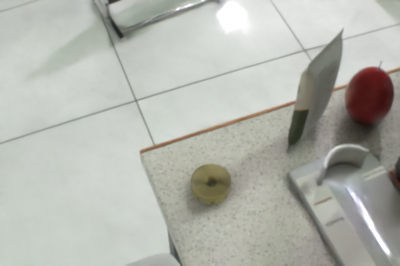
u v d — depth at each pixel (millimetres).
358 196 761
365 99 775
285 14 2099
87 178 1716
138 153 1765
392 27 2069
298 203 768
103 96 1888
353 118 816
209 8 2115
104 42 2022
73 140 1792
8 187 1698
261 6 2122
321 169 759
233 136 828
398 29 2064
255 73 1940
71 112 1852
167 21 2078
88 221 1638
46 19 2092
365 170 784
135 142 1787
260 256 726
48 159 1753
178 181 787
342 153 768
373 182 773
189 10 2109
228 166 800
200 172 781
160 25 2066
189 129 1814
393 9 2125
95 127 1819
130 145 1781
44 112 1853
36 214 1649
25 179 1714
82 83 1919
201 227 749
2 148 1776
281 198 772
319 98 721
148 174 797
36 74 1943
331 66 695
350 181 774
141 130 1812
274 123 840
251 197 773
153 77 1931
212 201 761
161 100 1877
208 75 1935
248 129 835
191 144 821
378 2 2145
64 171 1730
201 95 1888
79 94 1893
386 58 1982
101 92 1897
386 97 772
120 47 2008
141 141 1789
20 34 2052
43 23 2081
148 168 799
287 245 734
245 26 2063
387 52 1998
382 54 1993
